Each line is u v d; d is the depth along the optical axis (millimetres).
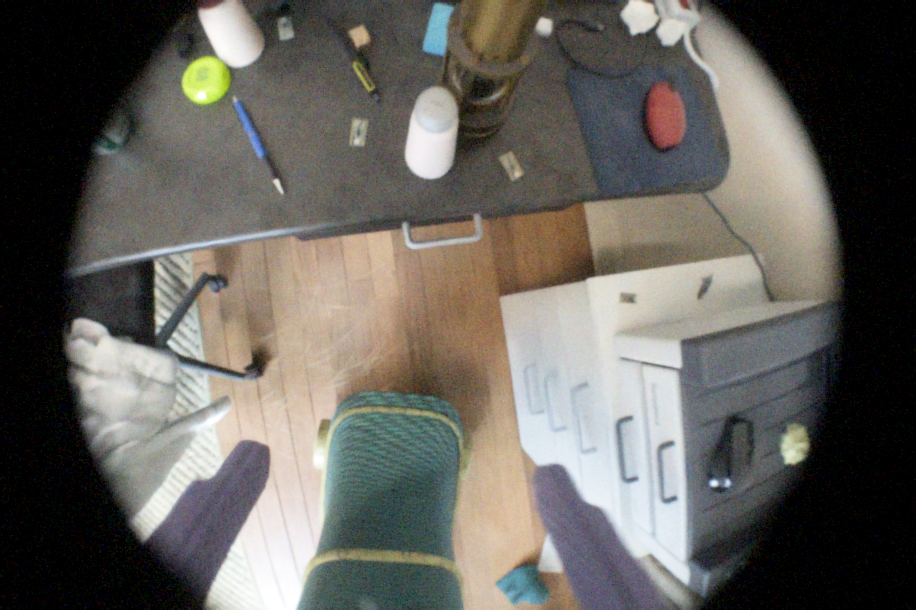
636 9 413
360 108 397
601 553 93
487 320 1163
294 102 387
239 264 1064
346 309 1104
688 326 484
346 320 1103
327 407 1085
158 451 649
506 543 1144
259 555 1033
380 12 404
